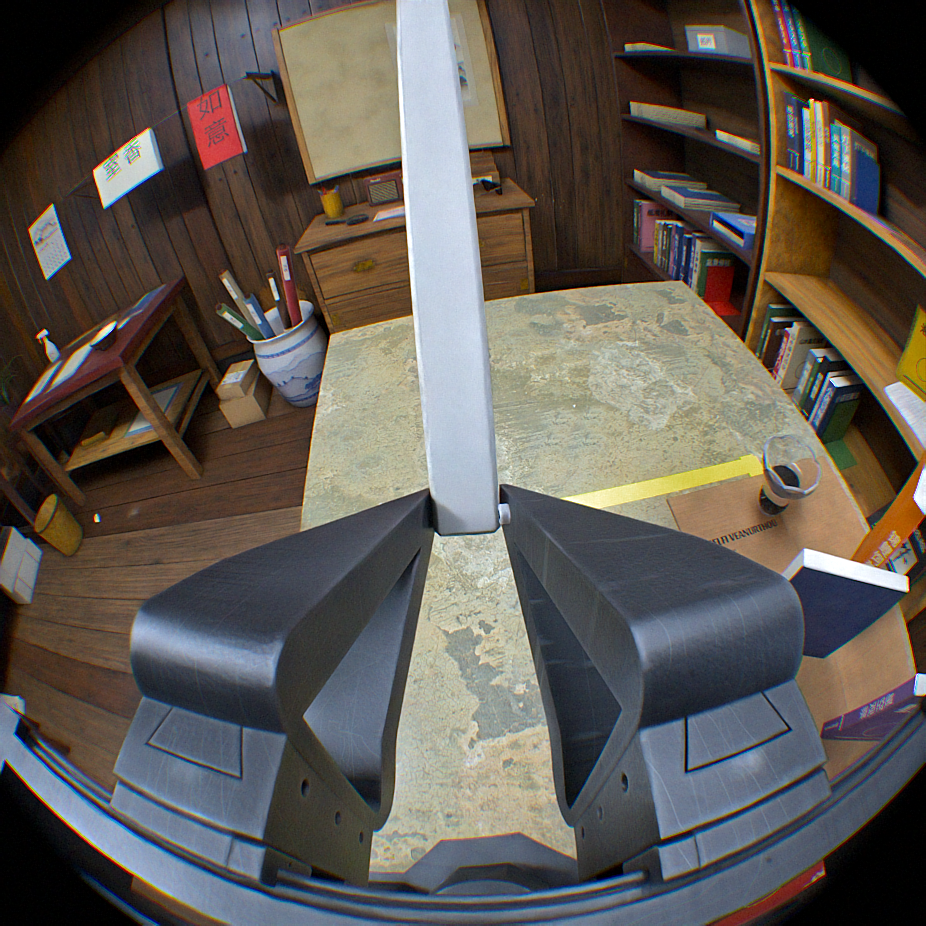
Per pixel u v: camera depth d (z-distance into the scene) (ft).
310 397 6.373
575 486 2.013
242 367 6.369
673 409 2.236
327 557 0.183
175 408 5.889
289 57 3.208
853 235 2.024
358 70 3.617
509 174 5.199
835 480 1.707
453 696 1.471
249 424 6.579
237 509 5.429
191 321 5.964
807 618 1.049
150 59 2.278
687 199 3.615
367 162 4.735
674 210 3.802
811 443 1.911
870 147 0.972
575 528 0.207
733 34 1.317
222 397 6.221
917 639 1.670
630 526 0.198
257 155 4.419
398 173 4.625
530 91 4.173
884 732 0.668
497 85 3.981
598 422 2.252
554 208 5.638
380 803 0.178
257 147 4.320
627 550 0.167
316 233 4.582
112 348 4.281
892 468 2.254
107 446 5.694
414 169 0.263
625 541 0.178
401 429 2.429
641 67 3.277
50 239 3.930
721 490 1.836
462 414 0.304
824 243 2.364
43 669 3.714
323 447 2.433
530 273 4.973
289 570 0.165
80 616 4.448
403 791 1.231
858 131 1.027
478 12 3.007
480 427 0.306
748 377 2.322
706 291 4.117
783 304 2.915
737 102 2.593
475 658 1.562
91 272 4.873
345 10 2.746
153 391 6.464
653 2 2.242
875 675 0.981
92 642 4.146
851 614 0.915
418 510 0.293
